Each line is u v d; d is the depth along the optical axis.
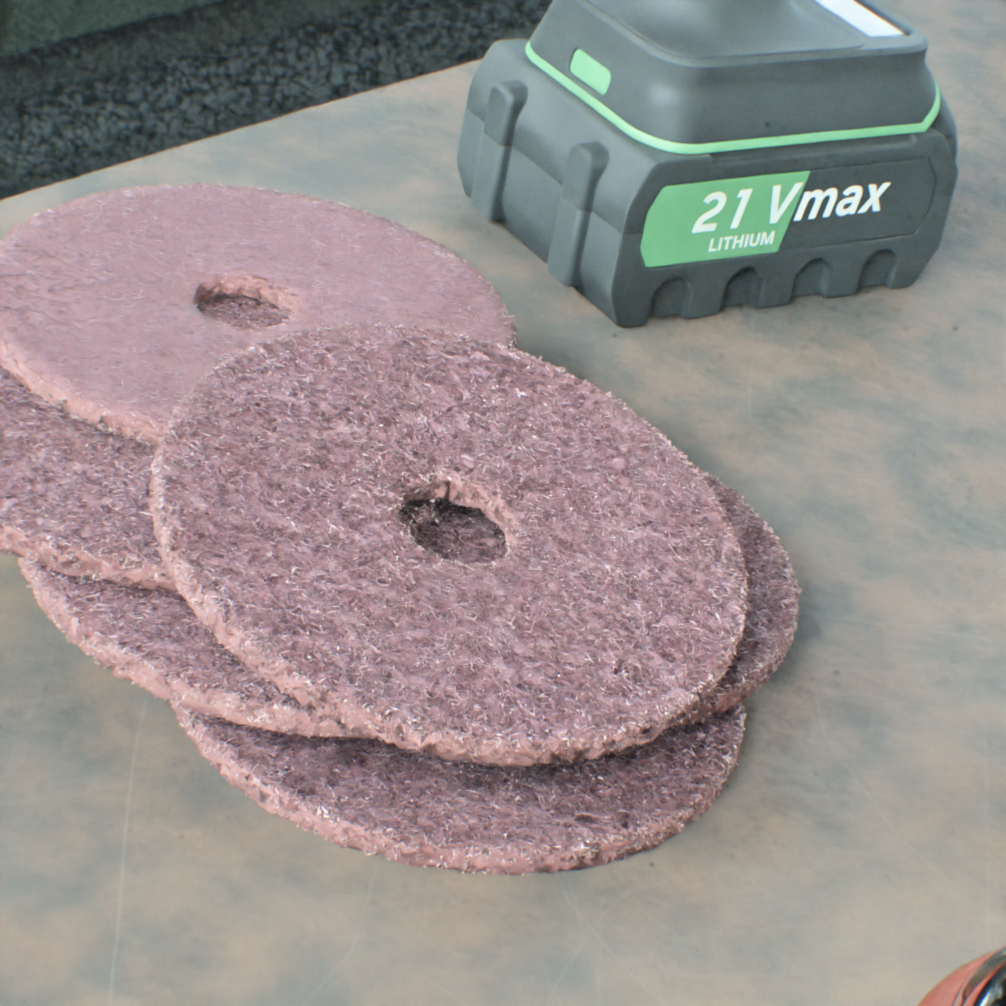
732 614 0.498
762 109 0.655
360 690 0.456
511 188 0.683
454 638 0.473
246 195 0.602
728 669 0.513
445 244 0.688
